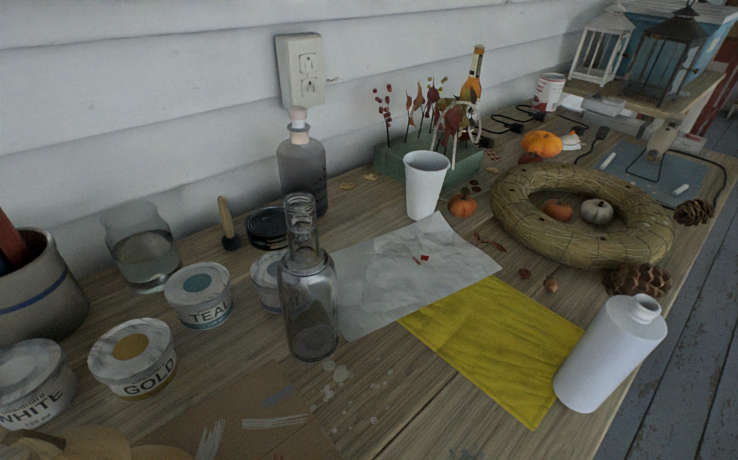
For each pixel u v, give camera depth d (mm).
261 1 572
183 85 551
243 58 597
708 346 1447
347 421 399
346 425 396
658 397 1266
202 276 481
